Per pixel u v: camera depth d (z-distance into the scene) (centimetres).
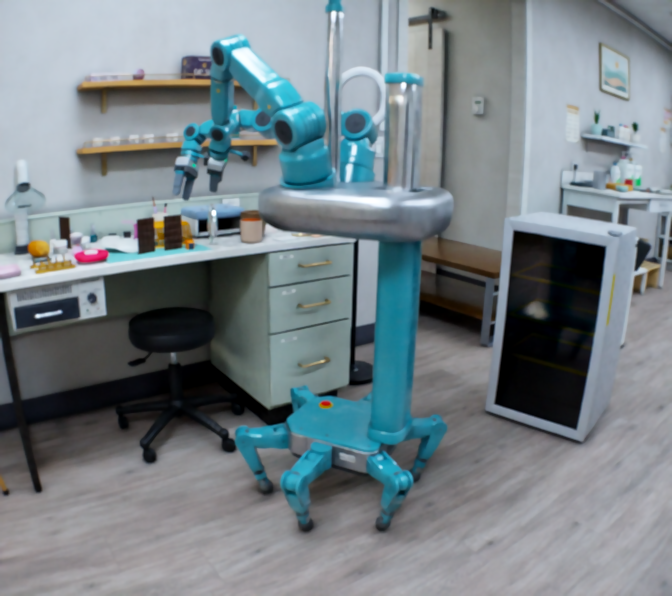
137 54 205.6
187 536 158.4
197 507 173.1
